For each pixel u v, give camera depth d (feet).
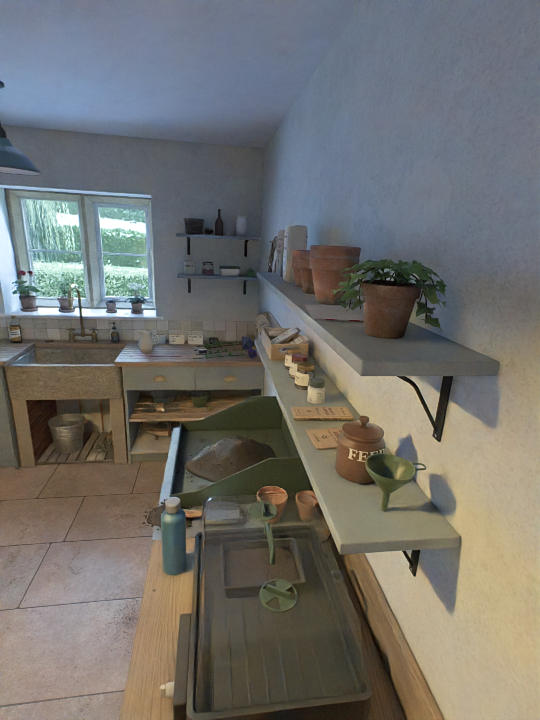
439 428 2.553
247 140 10.033
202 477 5.493
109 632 6.481
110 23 4.666
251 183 11.024
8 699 5.558
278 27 4.544
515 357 1.954
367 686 2.844
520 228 1.928
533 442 1.848
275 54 5.212
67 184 10.447
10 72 6.390
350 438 2.767
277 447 6.370
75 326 11.496
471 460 2.277
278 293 4.287
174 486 5.287
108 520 8.903
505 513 2.023
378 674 3.171
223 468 5.516
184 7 4.245
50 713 5.417
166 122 8.753
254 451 5.796
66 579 7.401
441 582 2.577
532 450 1.854
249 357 10.782
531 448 1.860
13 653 6.131
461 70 2.391
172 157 10.581
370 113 3.717
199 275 11.059
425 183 2.767
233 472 5.516
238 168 10.869
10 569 7.571
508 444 1.999
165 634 3.395
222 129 9.089
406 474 2.494
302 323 6.384
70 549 8.077
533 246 1.851
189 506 4.941
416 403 2.873
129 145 10.371
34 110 8.442
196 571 3.711
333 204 4.803
